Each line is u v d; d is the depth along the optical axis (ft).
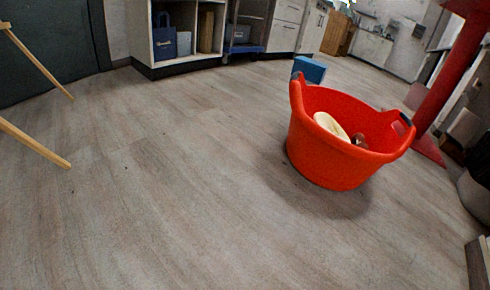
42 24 1.719
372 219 1.590
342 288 1.055
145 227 1.206
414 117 3.276
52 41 2.055
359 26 12.488
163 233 1.210
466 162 1.991
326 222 1.522
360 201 1.762
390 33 11.660
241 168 1.882
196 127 2.284
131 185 1.458
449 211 1.757
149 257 1.042
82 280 0.743
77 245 0.905
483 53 2.203
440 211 1.746
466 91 2.870
